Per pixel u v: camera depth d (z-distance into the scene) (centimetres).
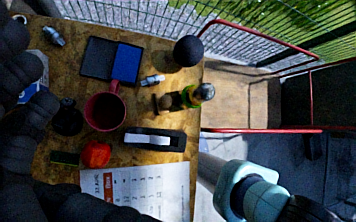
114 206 6.5
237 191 46.1
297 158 172.2
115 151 38.3
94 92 37.4
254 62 156.1
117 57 38.3
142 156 40.5
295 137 172.2
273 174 53.1
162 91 43.2
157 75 40.2
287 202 36.3
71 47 35.9
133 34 41.3
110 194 37.1
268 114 133.0
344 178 213.7
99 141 34.8
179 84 45.0
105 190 36.8
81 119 35.3
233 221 46.5
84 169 35.7
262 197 39.0
